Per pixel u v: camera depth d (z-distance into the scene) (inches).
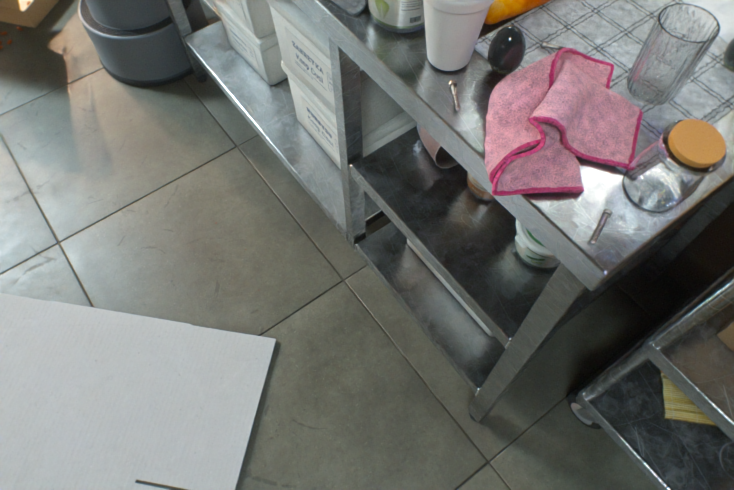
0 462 51.41
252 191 66.30
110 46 69.60
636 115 25.83
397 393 54.40
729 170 24.93
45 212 65.14
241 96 63.14
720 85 27.24
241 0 55.03
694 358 35.83
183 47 70.32
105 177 67.53
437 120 26.94
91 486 50.33
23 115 72.55
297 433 52.64
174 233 63.56
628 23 29.48
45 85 75.15
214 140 70.19
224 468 50.82
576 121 24.56
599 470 50.79
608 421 46.29
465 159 26.74
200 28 74.05
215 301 59.38
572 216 23.82
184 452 51.63
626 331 57.29
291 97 62.99
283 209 65.01
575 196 24.33
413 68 28.24
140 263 61.71
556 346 56.58
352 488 50.25
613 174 24.88
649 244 24.17
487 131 25.73
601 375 48.18
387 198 40.96
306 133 60.39
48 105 73.37
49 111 72.85
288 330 57.69
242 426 52.59
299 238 63.08
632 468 50.85
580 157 25.10
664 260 55.66
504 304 36.75
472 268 38.08
